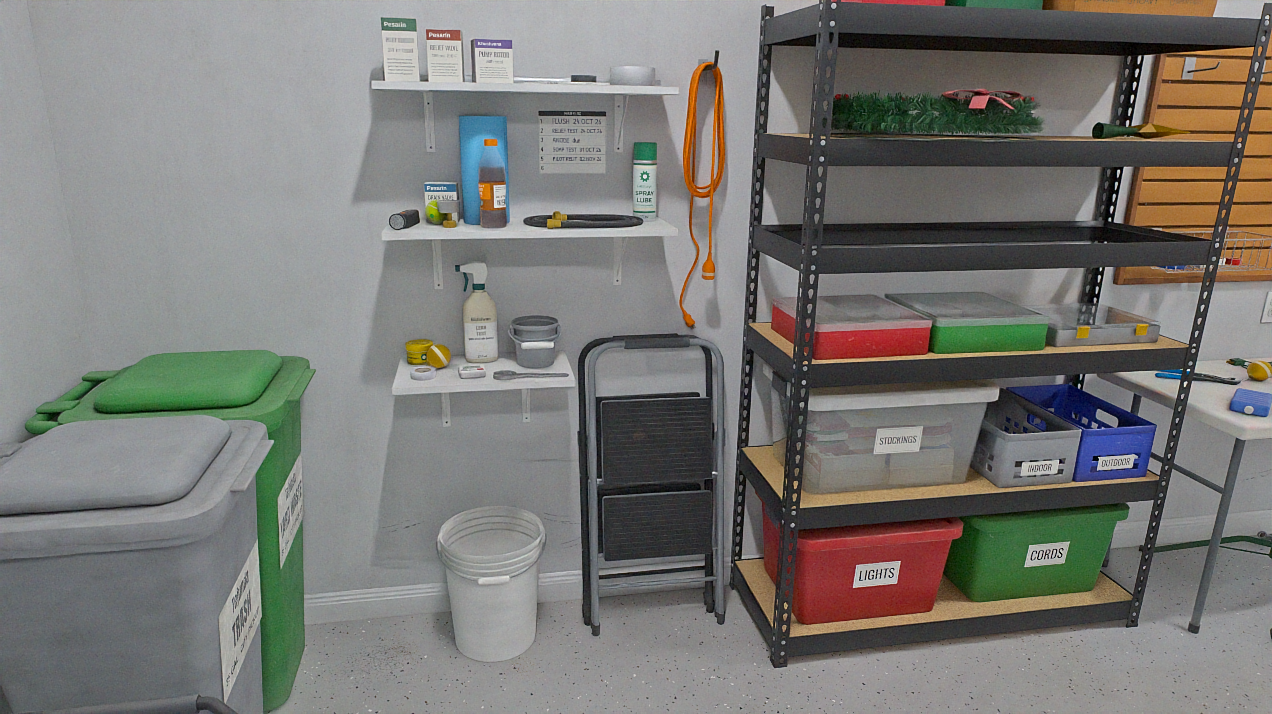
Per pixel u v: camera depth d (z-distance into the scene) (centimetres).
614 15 222.5
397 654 243.3
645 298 247.5
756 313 255.6
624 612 265.2
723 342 256.4
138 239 216.8
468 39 217.5
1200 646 252.3
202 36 205.9
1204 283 228.4
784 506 226.9
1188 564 298.4
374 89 216.8
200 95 209.7
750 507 275.7
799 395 215.1
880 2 200.0
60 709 137.0
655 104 231.4
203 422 169.0
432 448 248.8
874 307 243.3
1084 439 240.3
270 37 208.8
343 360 236.1
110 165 210.5
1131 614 259.8
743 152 240.0
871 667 240.6
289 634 220.9
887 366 217.7
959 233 259.1
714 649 247.7
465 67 219.3
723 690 230.2
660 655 244.6
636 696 227.4
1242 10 256.2
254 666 183.9
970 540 253.2
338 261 227.8
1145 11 209.0
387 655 242.8
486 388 217.3
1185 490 308.8
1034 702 227.3
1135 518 308.3
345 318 232.7
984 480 244.9
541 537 242.6
